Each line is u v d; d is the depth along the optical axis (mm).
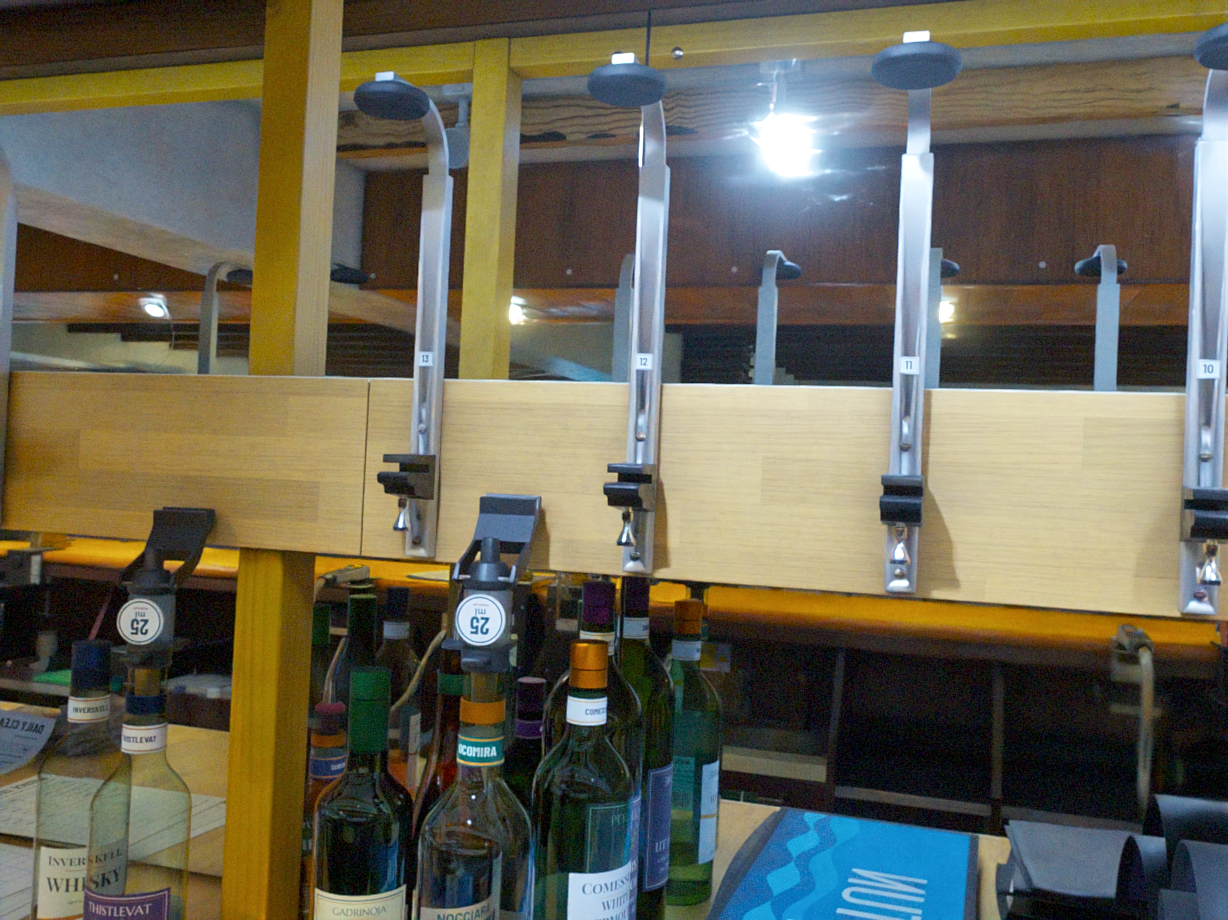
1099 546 697
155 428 919
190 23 1211
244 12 1190
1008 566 713
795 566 755
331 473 867
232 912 900
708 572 773
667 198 784
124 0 1235
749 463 766
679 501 781
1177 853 870
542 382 815
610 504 750
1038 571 707
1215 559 665
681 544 779
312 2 905
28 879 1140
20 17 1284
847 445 746
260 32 1183
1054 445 707
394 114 777
